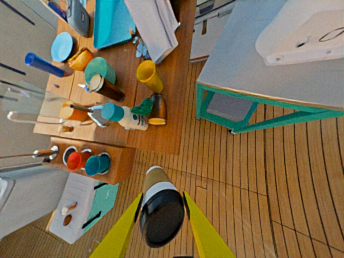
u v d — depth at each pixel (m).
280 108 0.823
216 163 0.907
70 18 0.537
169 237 0.122
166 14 0.303
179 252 0.916
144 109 0.272
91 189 0.925
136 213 0.106
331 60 0.267
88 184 0.936
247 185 0.815
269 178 0.781
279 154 0.783
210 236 0.086
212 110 0.712
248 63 0.321
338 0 0.213
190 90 1.109
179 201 0.121
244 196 0.812
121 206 1.185
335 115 0.275
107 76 0.406
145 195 0.136
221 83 0.338
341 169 0.701
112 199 1.176
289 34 0.251
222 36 0.364
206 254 0.076
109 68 0.413
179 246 0.921
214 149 0.930
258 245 0.762
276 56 0.292
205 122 0.997
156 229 0.114
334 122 0.736
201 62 1.115
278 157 0.782
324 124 0.745
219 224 0.843
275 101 0.299
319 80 0.266
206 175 0.921
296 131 0.775
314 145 0.742
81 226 0.903
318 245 0.694
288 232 0.728
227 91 0.346
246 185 0.817
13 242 1.659
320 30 0.242
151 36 0.339
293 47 0.273
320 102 0.259
